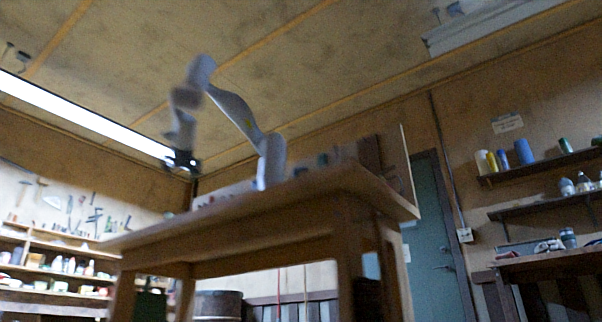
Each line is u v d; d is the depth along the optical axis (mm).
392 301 737
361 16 2835
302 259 1321
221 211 1021
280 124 4264
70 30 2837
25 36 2860
